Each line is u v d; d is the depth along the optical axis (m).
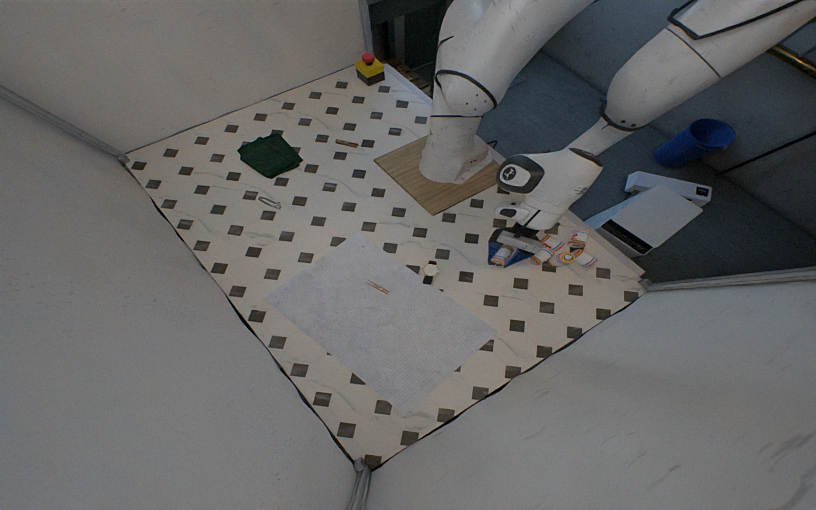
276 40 0.698
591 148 0.480
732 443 0.250
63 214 0.428
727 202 1.704
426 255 0.685
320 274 0.667
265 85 0.790
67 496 0.213
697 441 0.269
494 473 0.370
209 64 0.672
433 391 0.594
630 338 0.508
